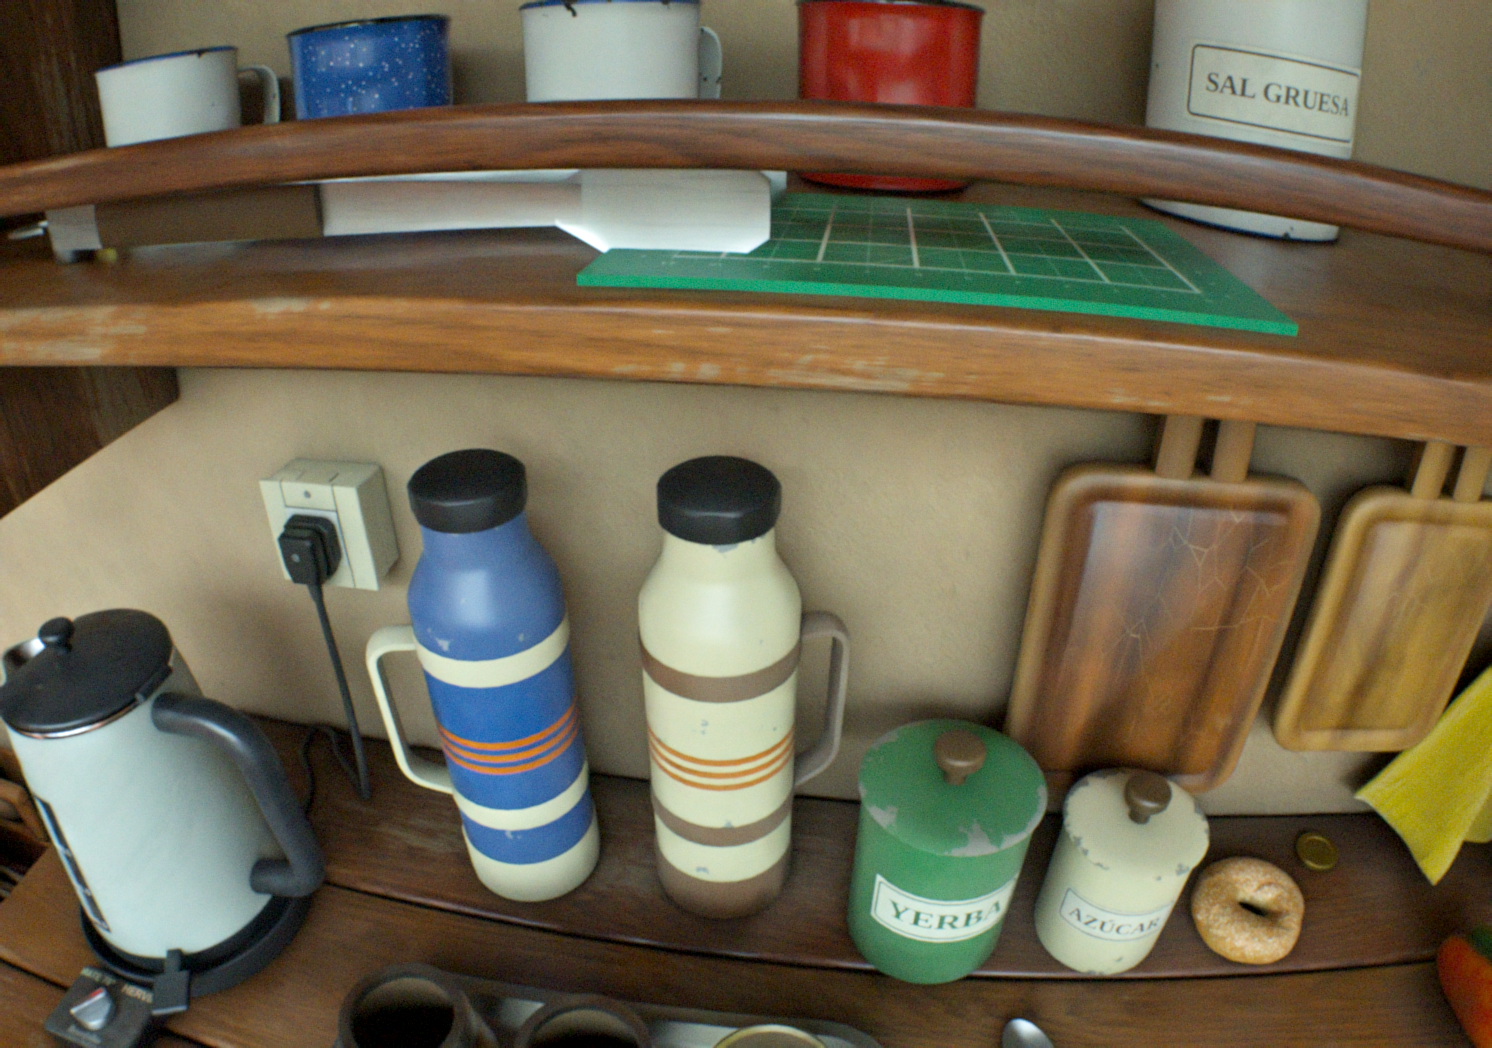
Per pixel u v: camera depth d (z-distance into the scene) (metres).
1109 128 0.177
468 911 0.570
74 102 0.441
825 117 0.184
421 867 0.597
